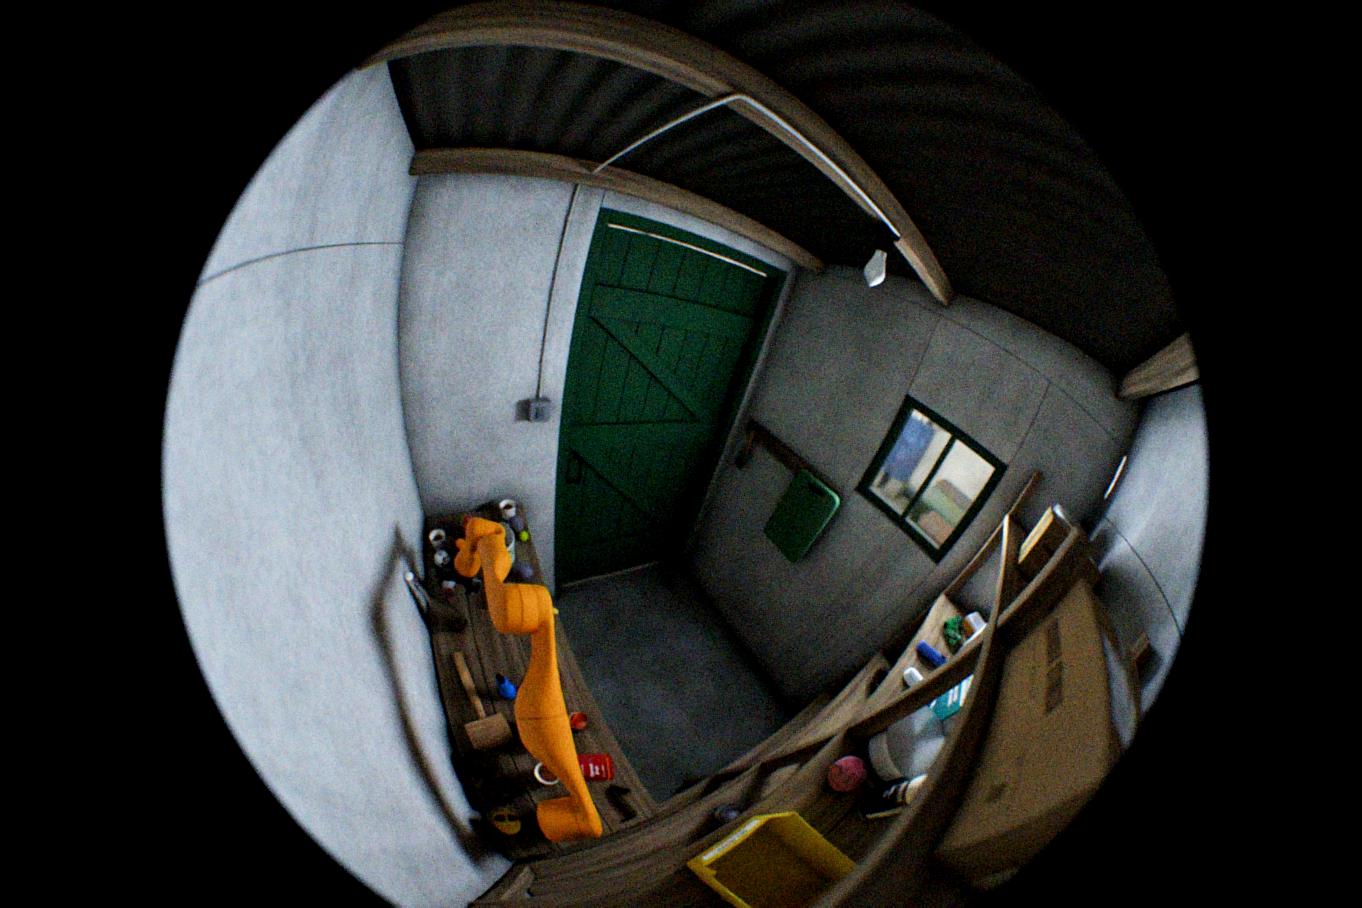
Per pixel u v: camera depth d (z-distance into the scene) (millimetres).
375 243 346
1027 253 299
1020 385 657
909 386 1022
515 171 507
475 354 880
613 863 355
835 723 819
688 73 180
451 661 691
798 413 1473
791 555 1473
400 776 192
